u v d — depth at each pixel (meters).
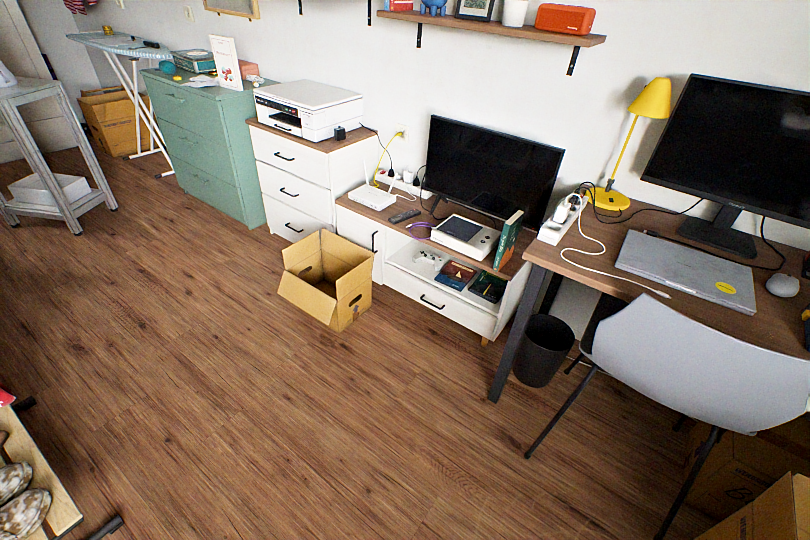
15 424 1.196
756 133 1.040
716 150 1.109
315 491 1.243
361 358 1.675
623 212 1.307
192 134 2.216
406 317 1.888
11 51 2.707
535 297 1.174
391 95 1.804
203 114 2.045
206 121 2.061
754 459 1.103
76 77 3.500
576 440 1.434
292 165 1.900
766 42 1.030
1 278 1.935
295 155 1.849
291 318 1.837
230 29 2.234
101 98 3.097
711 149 1.115
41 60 2.841
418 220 1.691
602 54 1.254
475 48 1.479
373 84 1.834
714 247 1.158
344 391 1.540
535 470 1.338
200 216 2.501
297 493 1.235
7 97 1.794
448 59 1.562
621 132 1.328
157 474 1.255
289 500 1.218
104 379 1.519
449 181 1.663
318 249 1.935
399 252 1.868
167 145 2.474
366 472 1.299
